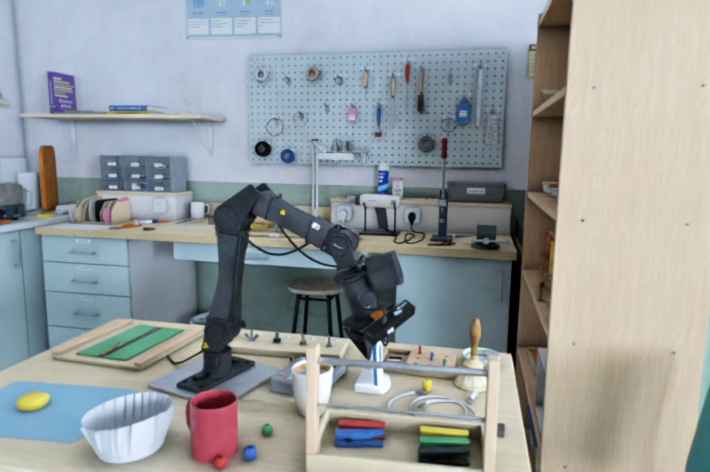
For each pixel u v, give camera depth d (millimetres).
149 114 3014
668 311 1334
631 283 1343
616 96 1291
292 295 3304
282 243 2519
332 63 3024
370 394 1195
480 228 2284
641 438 1392
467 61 2864
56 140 3512
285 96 3111
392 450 959
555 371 1415
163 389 1195
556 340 1403
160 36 3250
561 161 1339
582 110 1311
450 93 2907
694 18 1234
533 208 2209
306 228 1126
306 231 1127
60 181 3549
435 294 2415
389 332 1100
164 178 3331
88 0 3320
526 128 2868
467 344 2415
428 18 2898
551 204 1648
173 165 3172
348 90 3026
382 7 2942
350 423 999
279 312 3340
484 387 1222
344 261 1112
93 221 2964
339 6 2992
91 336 1480
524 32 2804
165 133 3335
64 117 3156
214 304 1202
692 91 1255
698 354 1333
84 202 3014
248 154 3235
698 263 1304
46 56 3439
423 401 1166
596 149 1317
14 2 3432
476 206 2764
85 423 948
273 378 1206
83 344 1447
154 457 944
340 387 1229
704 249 1297
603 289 1360
